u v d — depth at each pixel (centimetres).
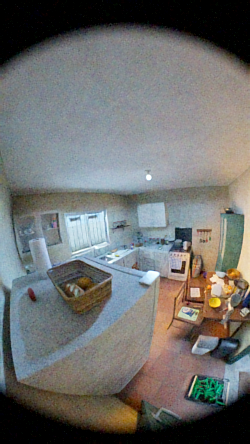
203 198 230.4
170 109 30.9
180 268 237.8
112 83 16.1
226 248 135.1
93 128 47.8
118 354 23.5
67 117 31.6
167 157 97.5
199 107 22.8
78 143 60.9
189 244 251.7
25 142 34.8
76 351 12.1
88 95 20.9
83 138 56.3
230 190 163.4
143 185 237.8
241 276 93.8
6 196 67.0
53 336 14.4
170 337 99.6
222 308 67.5
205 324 98.1
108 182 189.9
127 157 99.2
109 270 56.6
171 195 287.1
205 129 39.3
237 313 48.3
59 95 15.7
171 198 289.0
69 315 24.1
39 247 43.1
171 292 216.4
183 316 103.8
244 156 48.0
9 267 47.7
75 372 8.9
